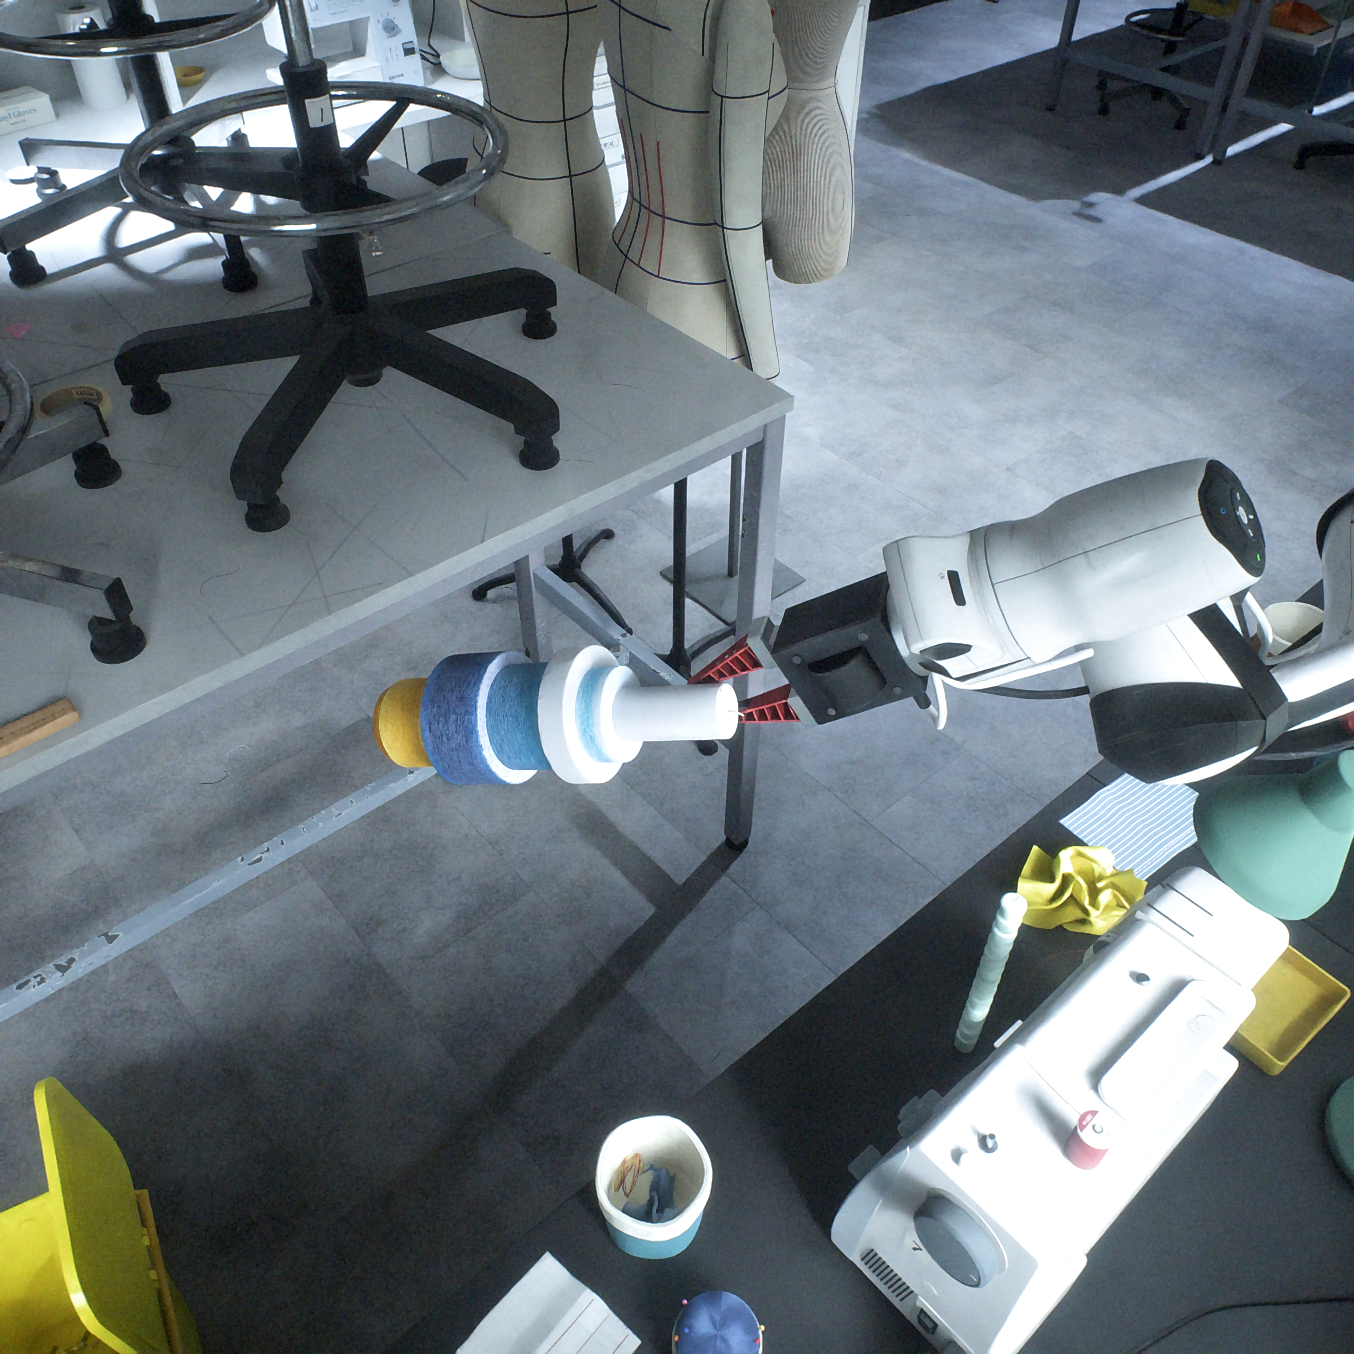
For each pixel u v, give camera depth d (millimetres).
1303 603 1581
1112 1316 1024
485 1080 1963
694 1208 1004
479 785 2427
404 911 2204
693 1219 1014
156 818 2360
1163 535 619
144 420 1570
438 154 4015
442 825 2351
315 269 1642
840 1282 1043
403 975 2106
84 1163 1297
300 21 1279
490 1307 1026
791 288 4048
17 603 1300
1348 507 807
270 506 1380
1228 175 4797
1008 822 2365
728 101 1602
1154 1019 905
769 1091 1171
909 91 5506
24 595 1204
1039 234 4376
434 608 2828
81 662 1233
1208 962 950
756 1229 1075
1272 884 871
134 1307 1257
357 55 3228
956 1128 850
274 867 2275
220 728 2539
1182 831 1409
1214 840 893
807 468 3264
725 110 1611
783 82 1731
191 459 1505
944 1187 844
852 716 2576
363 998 2072
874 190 4663
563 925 2184
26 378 1646
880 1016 1231
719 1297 991
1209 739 683
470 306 1620
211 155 1956
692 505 3135
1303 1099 1168
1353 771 839
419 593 1372
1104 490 648
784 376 3622
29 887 2238
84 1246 1189
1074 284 4083
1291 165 4878
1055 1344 1008
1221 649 692
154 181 1939
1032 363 3688
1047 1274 854
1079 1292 1038
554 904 2217
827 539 3032
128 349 1519
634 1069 1979
